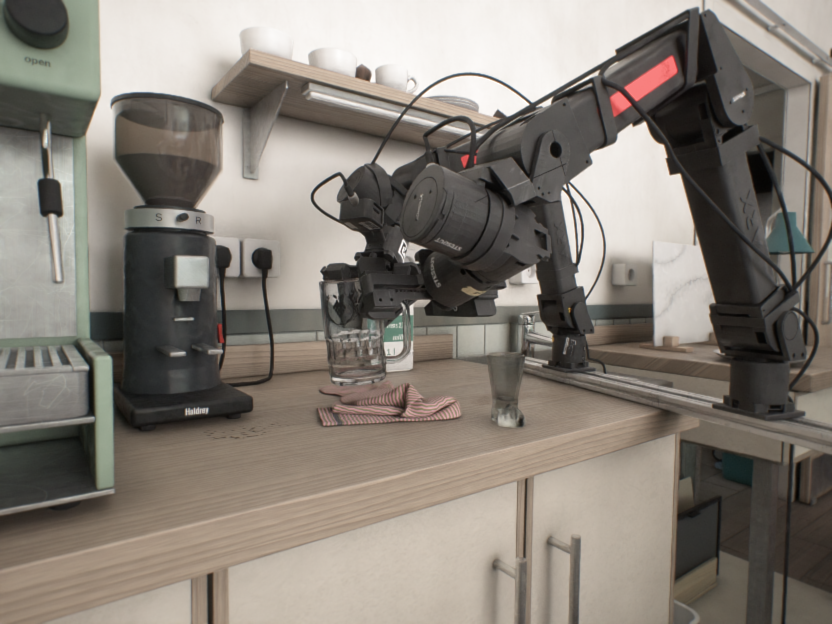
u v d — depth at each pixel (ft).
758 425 2.036
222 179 3.133
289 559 1.466
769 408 2.034
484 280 1.469
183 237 2.225
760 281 1.932
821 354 4.747
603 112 1.481
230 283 3.190
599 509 2.337
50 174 1.420
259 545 1.310
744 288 1.942
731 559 6.057
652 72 1.592
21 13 1.168
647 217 5.870
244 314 3.223
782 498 8.928
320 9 3.450
